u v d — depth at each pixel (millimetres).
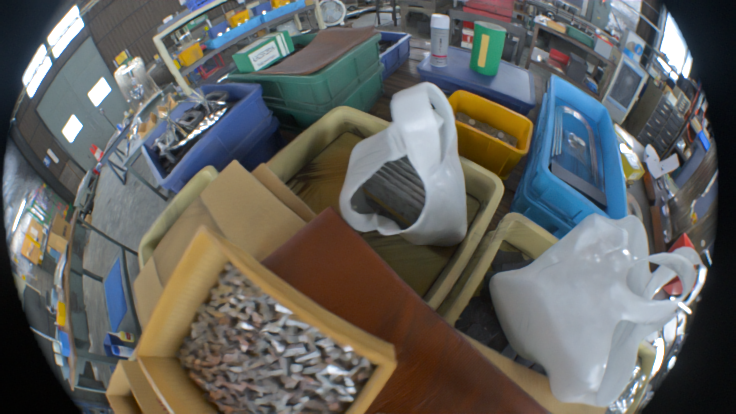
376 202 389
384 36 980
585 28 1429
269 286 138
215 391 128
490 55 594
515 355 222
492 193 345
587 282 115
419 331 175
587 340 83
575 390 63
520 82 636
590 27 1323
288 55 715
